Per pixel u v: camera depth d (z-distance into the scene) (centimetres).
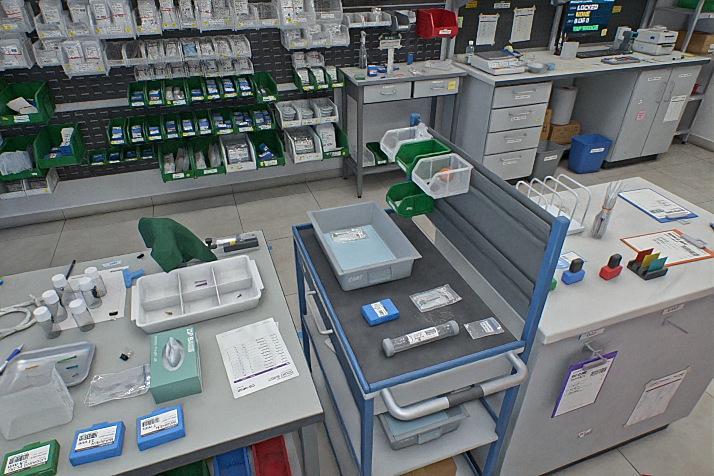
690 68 374.8
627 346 136.6
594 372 129.6
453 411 140.2
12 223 327.0
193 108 327.7
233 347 110.7
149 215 342.9
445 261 145.3
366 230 159.7
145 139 301.5
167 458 87.5
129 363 106.7
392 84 323.5
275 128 327.9
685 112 464.6
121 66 298.8
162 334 107.0
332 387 152.1
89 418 94.6
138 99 291.0
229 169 321.9
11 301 124.7
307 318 179.5
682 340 147.5
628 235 152.8
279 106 346.5
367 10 332.7
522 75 328.0
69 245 309.5
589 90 408.8
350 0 325.2
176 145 335.9
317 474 112.6
